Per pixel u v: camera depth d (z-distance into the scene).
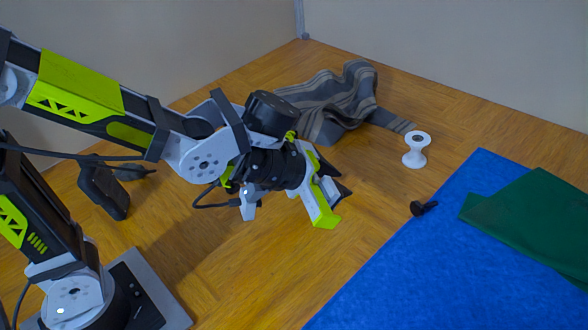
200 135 0.431
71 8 0.776
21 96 0.318
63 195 0.809
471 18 0.817
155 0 0.884
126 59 0.898
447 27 0.867
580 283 0.539
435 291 0.559
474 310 0.532
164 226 0.714
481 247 0.603
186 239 0.686
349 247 0.635
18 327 0.596
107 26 0.838
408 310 0.543
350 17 1.062
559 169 0.709
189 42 0.990
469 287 0.558
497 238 0.604
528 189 0.676
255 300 0.584
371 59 1.085
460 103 0.890
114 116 0.358
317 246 0.644
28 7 0.727
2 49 0.307
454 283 0.565
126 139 0.375
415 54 0.968
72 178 0.847
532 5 0.720
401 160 0.773
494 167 0.725
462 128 0.824
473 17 0.813
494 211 0.648
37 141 0.843
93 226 0.735
